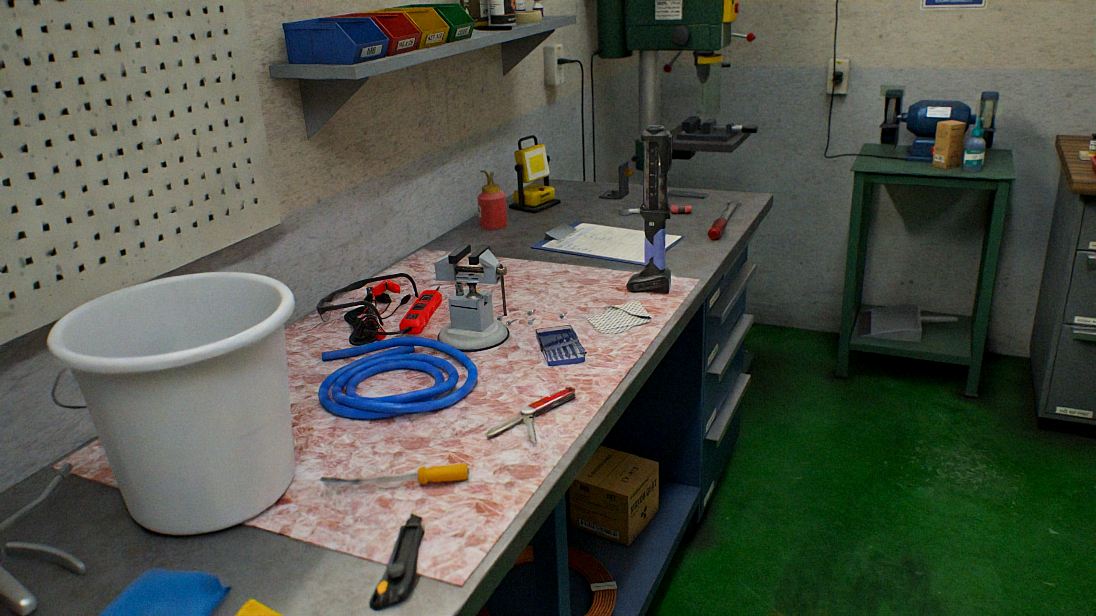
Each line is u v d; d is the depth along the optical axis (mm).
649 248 1818
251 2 1602
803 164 3433
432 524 1141
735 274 2448
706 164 3598
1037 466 2676
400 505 1183
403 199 2130
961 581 2226
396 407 1385
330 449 1326
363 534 1128
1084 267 2611
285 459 1198
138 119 1373
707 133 2938
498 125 2530
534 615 1937
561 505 1389
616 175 3486
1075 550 2313
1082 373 2722
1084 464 2673
